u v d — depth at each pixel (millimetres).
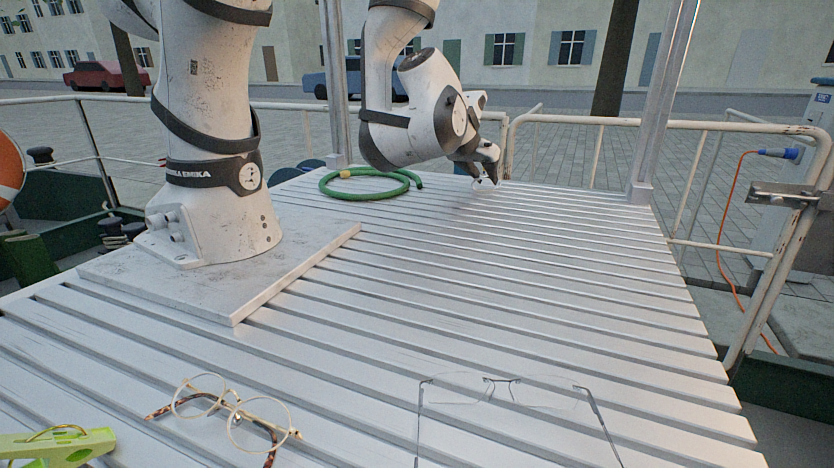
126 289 474
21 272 1941
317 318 431
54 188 2861
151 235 571
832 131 1771
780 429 1250
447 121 560
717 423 299
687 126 1111
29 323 430
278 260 518
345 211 737
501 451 279
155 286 461
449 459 278
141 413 312
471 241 615
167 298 442
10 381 346
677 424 303
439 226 666
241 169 494
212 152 470
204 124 455
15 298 474
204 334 415
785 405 1298
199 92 438
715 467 268
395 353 374
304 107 1646
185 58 413
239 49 434
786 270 1143
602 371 350
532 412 315
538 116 1271
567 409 308
